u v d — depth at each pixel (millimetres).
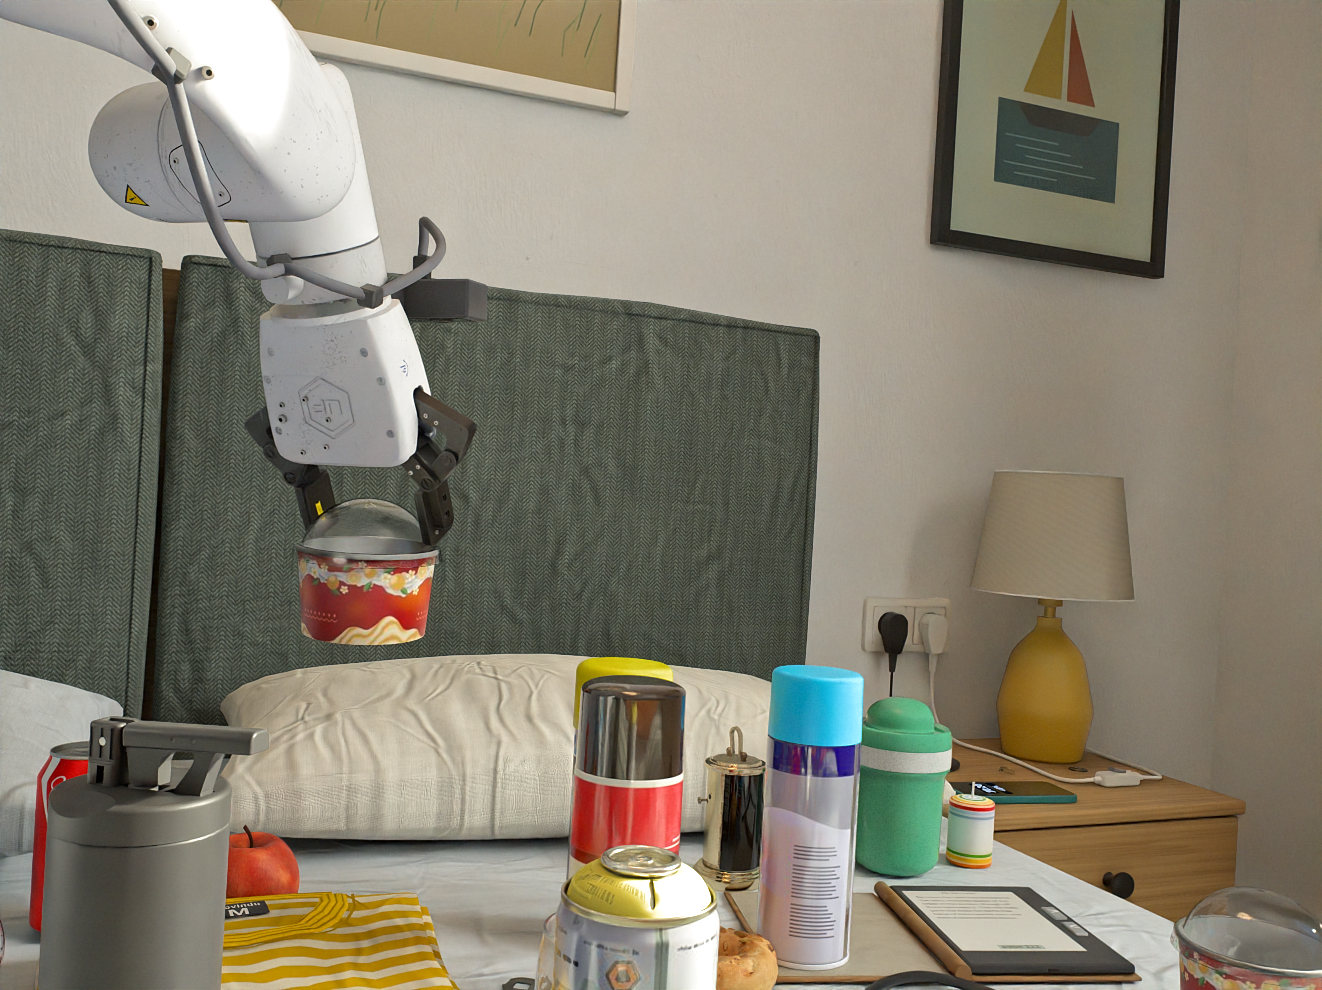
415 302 814
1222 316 2023
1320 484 1873
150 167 622
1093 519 1632
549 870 984
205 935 419
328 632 776
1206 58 1996
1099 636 1938
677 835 703
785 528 1630
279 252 710
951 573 1826
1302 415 1910
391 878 941
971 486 1836
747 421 1601
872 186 1756
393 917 752
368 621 774
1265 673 1948
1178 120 1976
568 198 1580
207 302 1346
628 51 1586
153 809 403
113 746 425
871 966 812
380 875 946
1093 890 1022
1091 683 1934
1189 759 2019
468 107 1526
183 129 549
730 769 961
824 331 1732
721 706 1132
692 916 456
